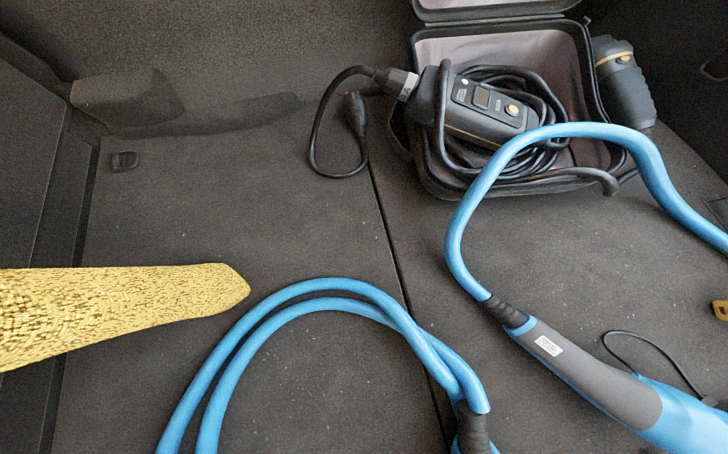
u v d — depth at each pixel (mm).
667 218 293
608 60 311
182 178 326
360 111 321
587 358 208
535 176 251
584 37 270
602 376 199
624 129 233
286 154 335
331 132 346
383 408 235
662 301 262
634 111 302
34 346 106
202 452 211
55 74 296
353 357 250
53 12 243
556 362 210
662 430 176
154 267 192
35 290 112
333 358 250
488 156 317
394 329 241
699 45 285
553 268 276
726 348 245
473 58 324
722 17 263
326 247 290
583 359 207
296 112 359
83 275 139
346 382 243
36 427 225
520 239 288
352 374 245
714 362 242
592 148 293
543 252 282
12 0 229
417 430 228
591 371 201
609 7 326
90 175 345
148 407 239
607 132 236
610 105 321
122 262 289
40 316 106
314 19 304
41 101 280
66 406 241
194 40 296
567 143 292
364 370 246
